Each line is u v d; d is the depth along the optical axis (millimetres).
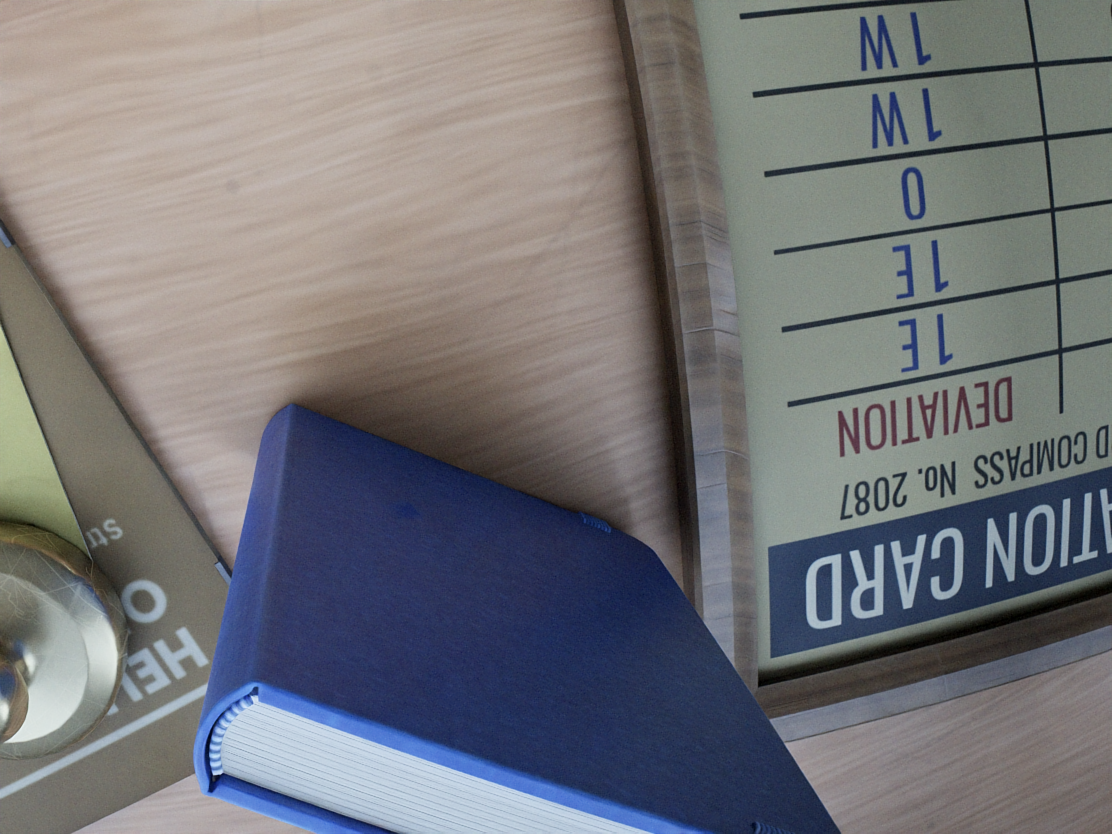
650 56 240
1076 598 261
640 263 261
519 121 258
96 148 268
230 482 281
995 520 260
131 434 276
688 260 248
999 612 265
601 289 264
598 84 254
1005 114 240
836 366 257
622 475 272
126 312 275
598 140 257
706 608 264
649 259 261
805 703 268
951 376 254
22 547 270
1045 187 242
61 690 273
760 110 247
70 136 268
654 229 255
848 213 250
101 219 271
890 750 280
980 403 255
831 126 246
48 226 273
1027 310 249
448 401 272
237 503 282
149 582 283
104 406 275
